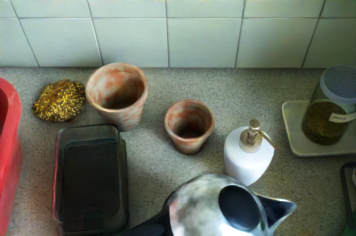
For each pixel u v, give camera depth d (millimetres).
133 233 507
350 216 594
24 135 856
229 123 862
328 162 806
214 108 884
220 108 884
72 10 813
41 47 901
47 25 847
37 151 834
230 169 703
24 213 760
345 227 688
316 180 785
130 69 822
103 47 897
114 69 828
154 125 863
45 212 760
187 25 838
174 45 887
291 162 807
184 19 825
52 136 853
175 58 920
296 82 919
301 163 806
